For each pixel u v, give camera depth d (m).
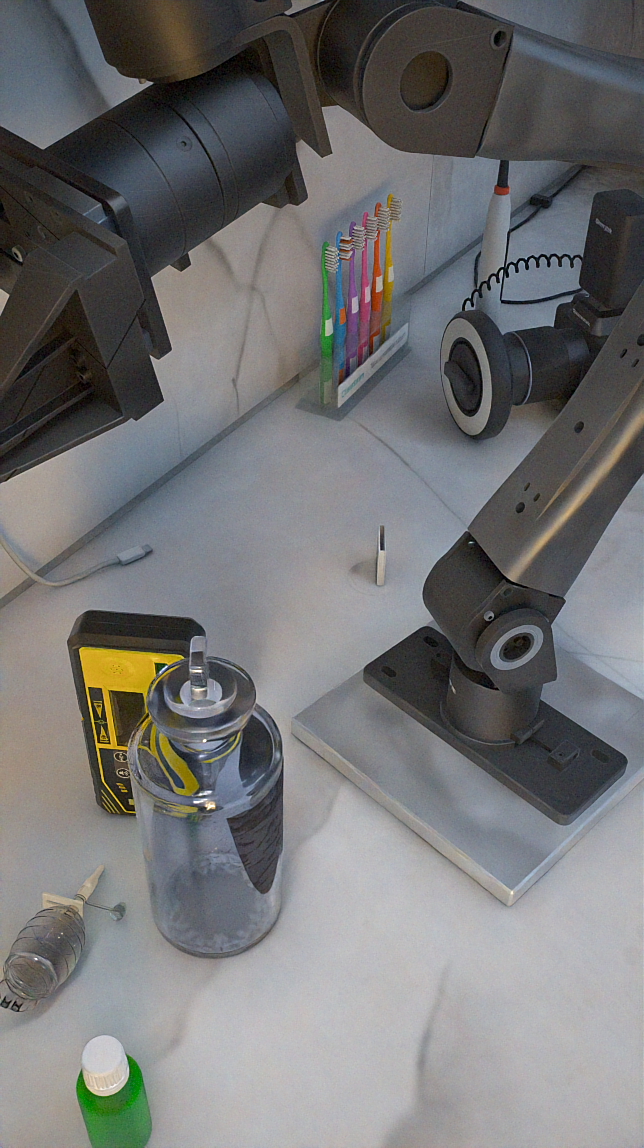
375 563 0.956
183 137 0.424
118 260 0.367
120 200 0.382
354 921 0.687
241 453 1.082
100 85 0.793
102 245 0.369
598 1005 0.647
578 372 1.082
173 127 0.423
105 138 0.417
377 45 0.435
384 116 0.454
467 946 0.675
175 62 0.409
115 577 0.936
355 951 0.671
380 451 1.089
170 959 0.665
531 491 0.666
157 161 0.419
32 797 0.757
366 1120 0.594
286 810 0.752
